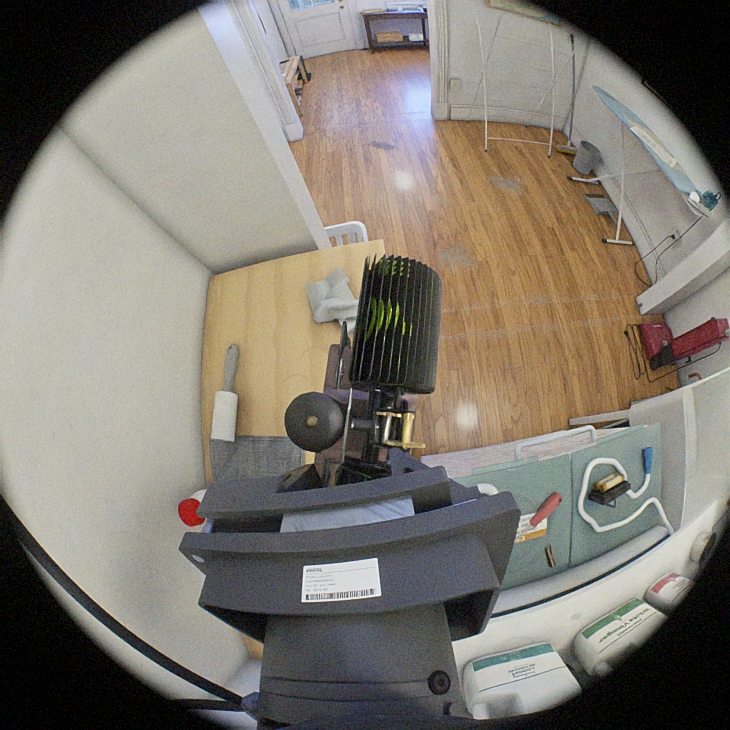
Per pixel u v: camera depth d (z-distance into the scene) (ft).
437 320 0.582
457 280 5.181
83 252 0.968
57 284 0.806
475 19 2.812
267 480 0.316
